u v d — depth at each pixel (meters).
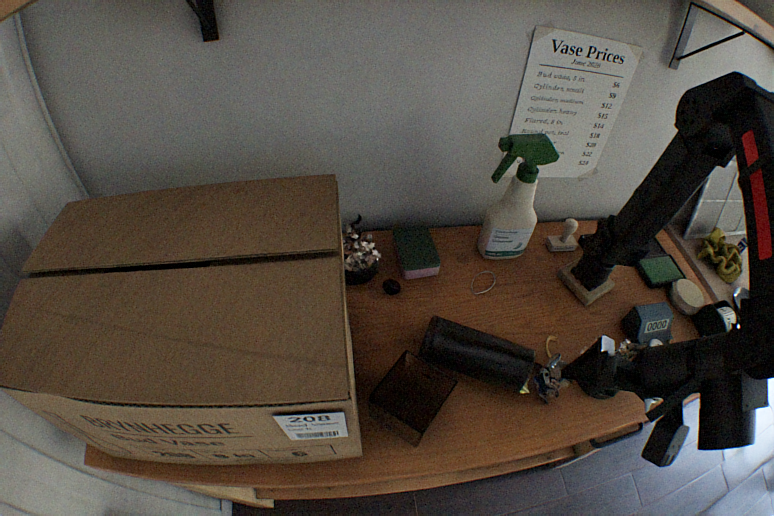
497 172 0.534
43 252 0.282
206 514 0.806
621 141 0.618
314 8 0.401
